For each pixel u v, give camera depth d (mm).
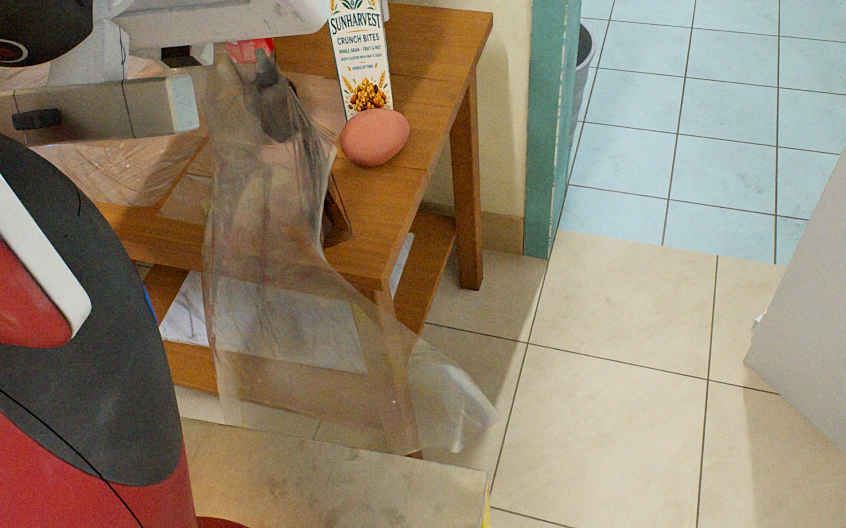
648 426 1185
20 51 280
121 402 267
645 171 1538
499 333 1318
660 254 1399
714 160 1541
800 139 1559
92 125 329
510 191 1310
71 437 254
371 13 743
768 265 1363
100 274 266
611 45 1814
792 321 1093
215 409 1270
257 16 360
